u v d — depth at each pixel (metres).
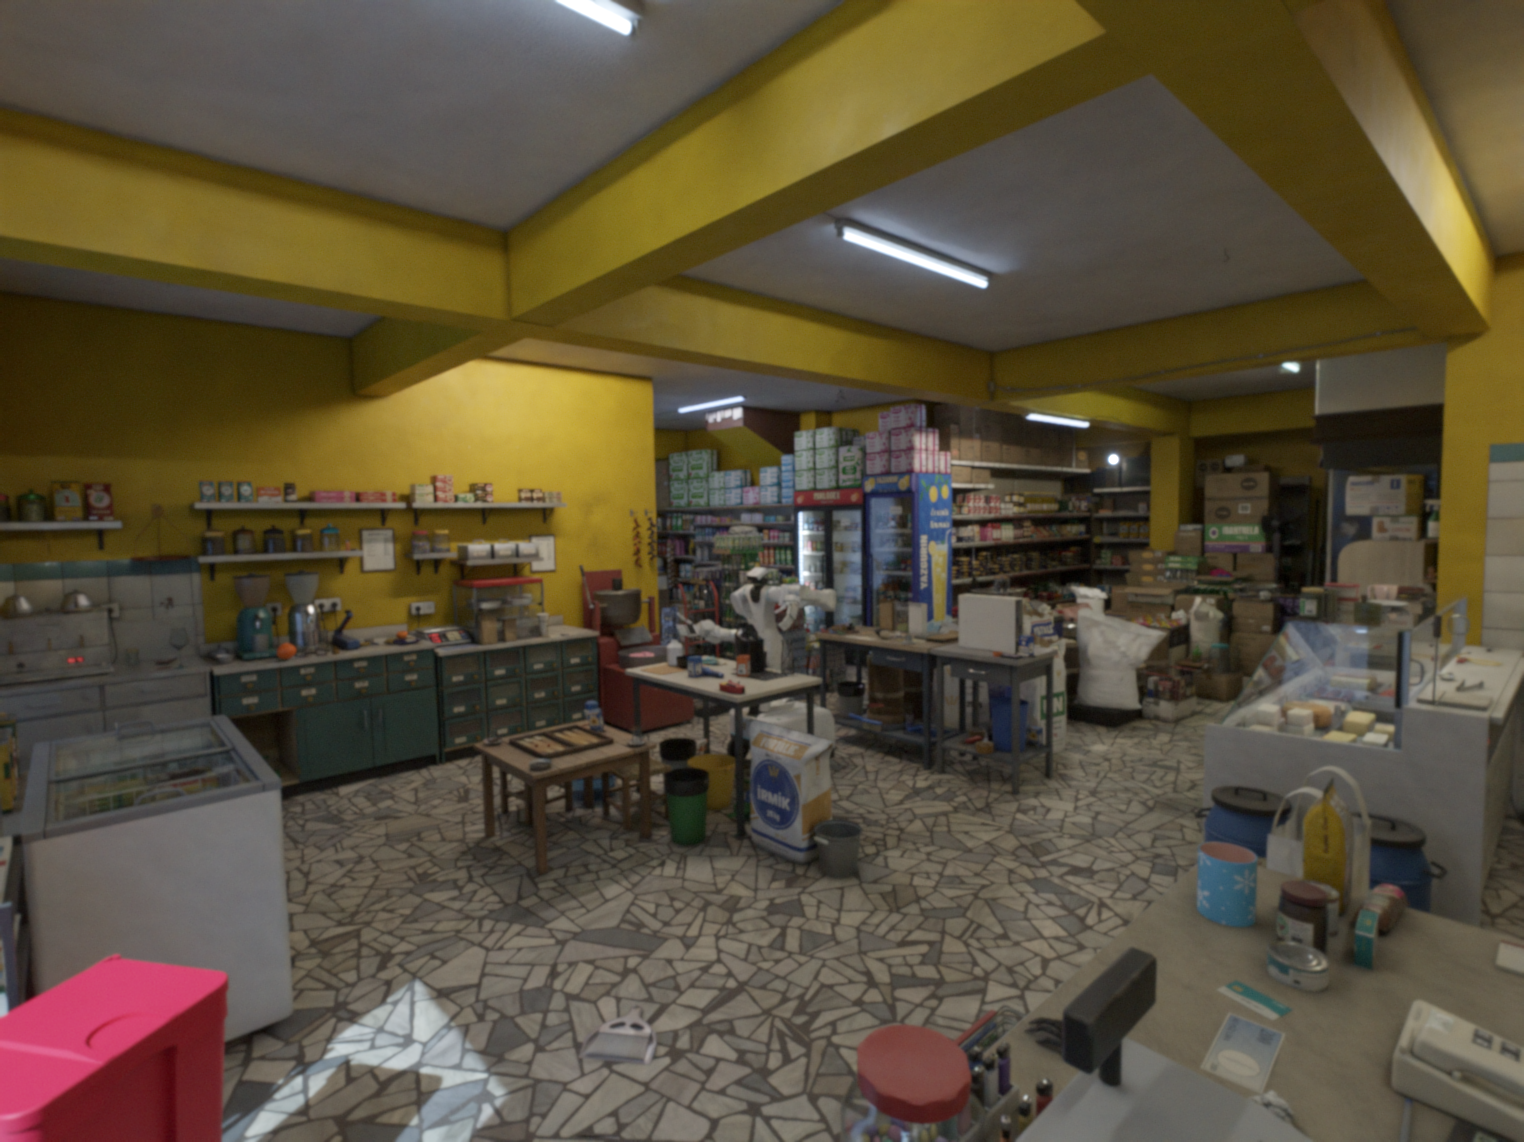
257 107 2.413
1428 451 5.403
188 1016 1.575
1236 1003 1.190
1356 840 1.796
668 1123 2.114
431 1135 2.088
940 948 2.946
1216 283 4.469
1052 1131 0.710
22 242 2.446
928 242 3.712
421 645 5.157
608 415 6.765
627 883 3.521
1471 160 2.940
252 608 4.801
